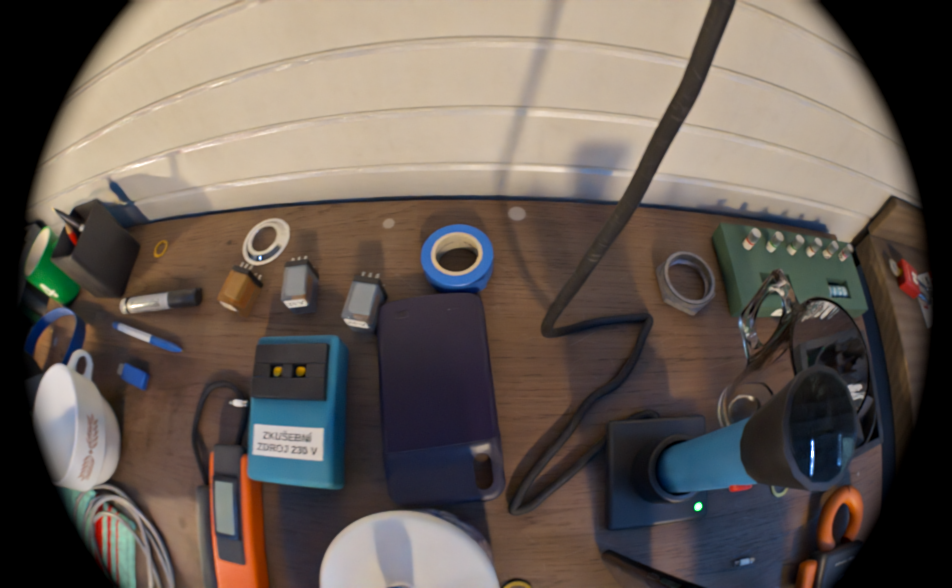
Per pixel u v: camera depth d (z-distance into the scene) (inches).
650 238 13.69
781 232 12.70
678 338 12.08
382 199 15.41
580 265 6.91
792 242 12.00
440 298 12.27
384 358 11.55
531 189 14.62
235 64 9.18
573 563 9.44
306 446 9.99
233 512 9.09
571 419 11.03
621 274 13.12
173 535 9.55
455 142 12.69
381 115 11.71
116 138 10.66
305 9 7.93
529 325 12.51
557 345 12.20
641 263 13.28
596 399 11.21
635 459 10.08
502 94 10.85
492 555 8.83
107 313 13.45
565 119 11.53
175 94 9.72
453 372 11.31
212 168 13.25
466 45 9.38
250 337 12.69
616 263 13.31
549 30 8.74
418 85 10.61
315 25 8.46
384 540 6.92
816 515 8.85
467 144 12.76
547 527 9.96
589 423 11.16
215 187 14.38
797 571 8.06
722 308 12.43
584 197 14.79
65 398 9.82
